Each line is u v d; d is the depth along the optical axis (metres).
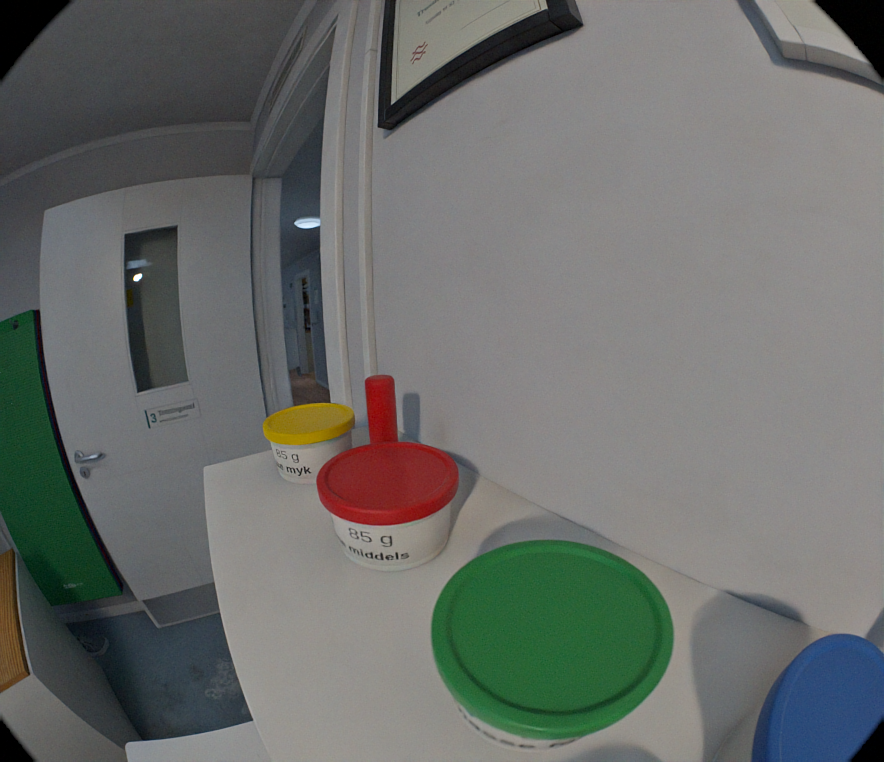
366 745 0.077
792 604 0.087
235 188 1.007
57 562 0.711
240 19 0.385
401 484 0.182
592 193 0.155
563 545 0.126
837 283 0.065
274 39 0.541
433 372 0.311
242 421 1.268
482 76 0.182
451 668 0.076
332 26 0.351
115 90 0.380
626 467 0.176
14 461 0.570
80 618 0.818
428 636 0.133
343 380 0.469
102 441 0.868
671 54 0.081
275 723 0.079
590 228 0.164
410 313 0.322
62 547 0.748
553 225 0.182
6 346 0.499
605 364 0.177
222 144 1.023
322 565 0.177
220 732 0.313
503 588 0.109
